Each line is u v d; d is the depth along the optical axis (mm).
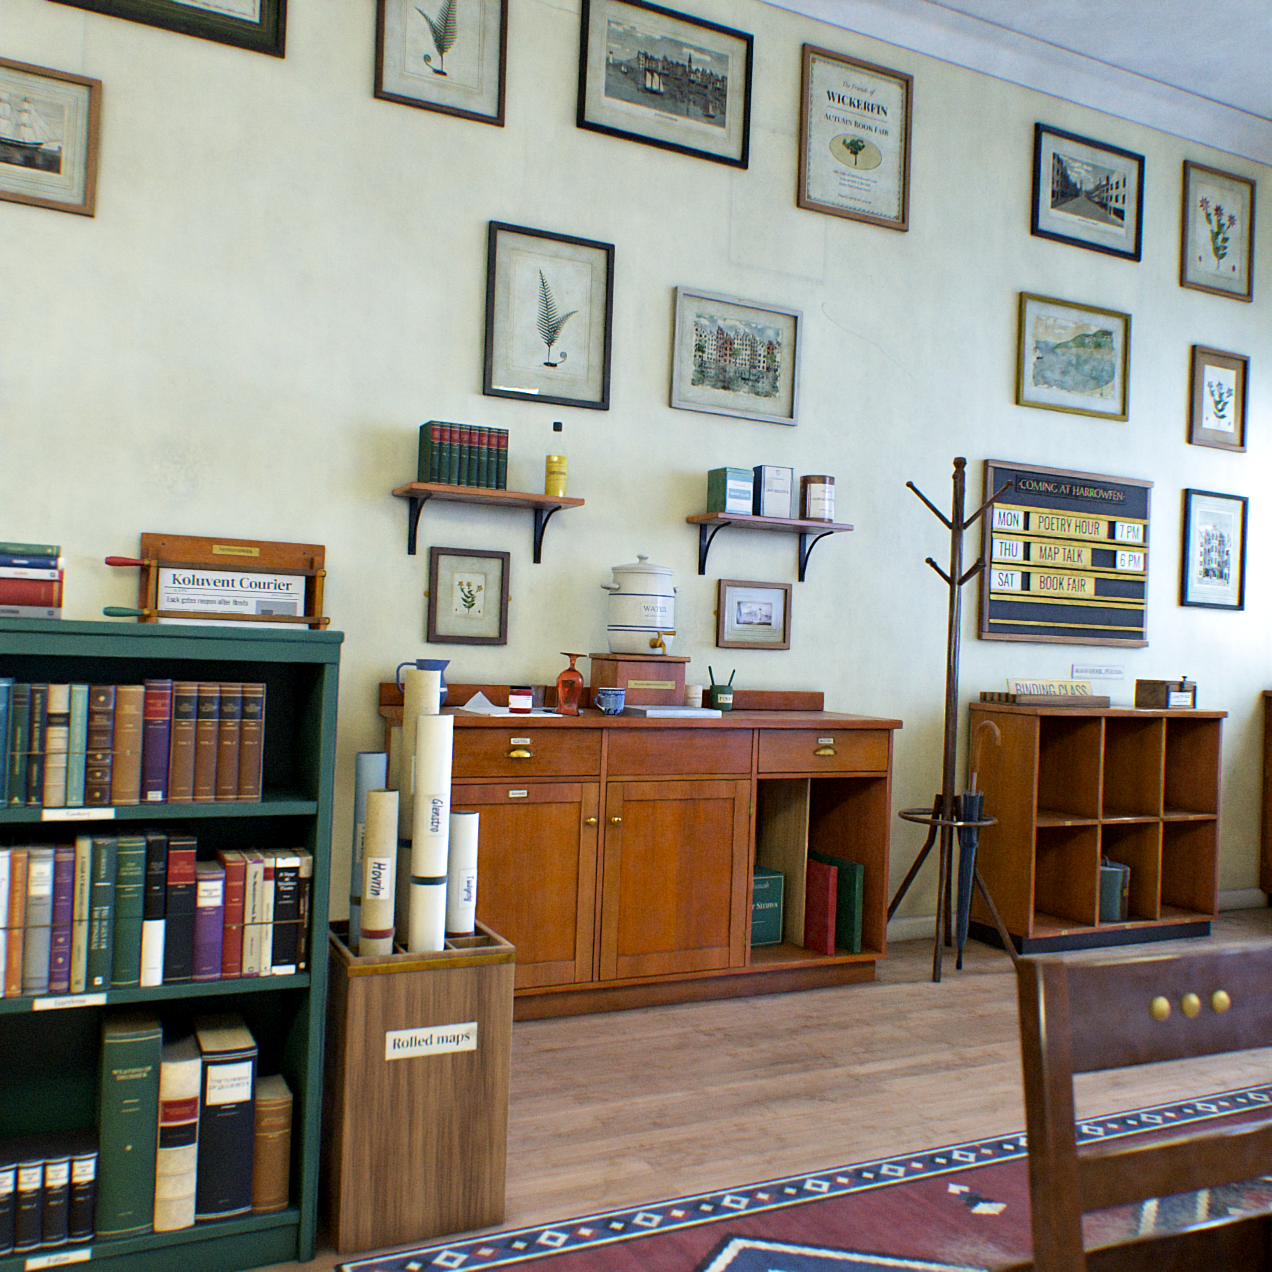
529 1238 2175
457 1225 2194
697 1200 2350
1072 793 4658
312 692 2167
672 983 3648
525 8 3891
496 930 3361
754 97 4281
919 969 4163
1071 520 4941
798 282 4368
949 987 3951
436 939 2206
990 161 4773
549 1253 2124
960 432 4710
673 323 4137
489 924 3352
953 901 4703
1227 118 5279
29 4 3252
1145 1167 1111
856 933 3940
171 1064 1987
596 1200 2344
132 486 3372
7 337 3232
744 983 3763
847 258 4464
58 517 3289
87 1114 2156
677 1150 2591
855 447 4484
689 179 4164
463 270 3801
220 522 3477
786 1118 2791
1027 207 4861
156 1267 1978
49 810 1895
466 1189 2201
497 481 3677
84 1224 1931
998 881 4536
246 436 3509
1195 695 4901
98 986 1937
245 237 3505
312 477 3594
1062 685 4705
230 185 3486
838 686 4454
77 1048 2149
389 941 2174
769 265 4312
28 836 2021
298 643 2058
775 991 3814
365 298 3663
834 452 4442
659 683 3830
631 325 4066
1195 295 5304
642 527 4088
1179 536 5264
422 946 2196
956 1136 2725
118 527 3356
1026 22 4589
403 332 3716
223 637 1999
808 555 4339
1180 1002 1153
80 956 1925
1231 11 4457
